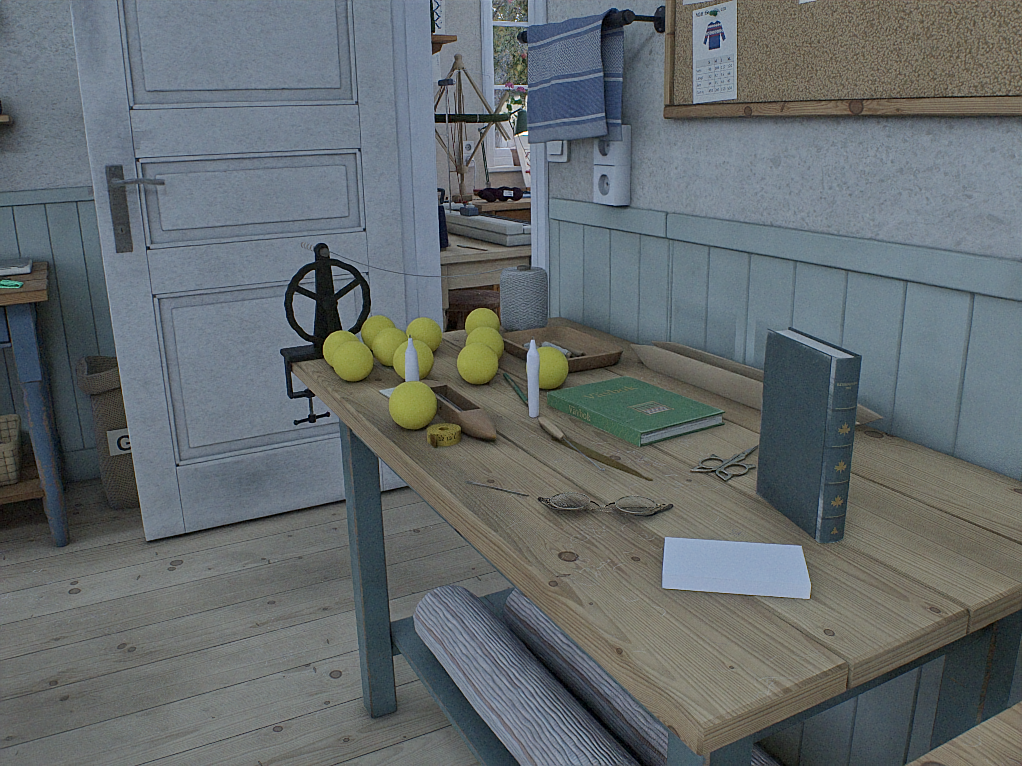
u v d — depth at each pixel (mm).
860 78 1067
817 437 818
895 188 1064
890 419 1126
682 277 1468
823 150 1156
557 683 1342
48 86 2596
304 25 2318
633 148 1535
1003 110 902
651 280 1547
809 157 1180
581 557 816
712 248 1389
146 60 2159
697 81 1336
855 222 1127
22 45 2536
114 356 2881
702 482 979
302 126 2378
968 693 916
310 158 2422
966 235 987
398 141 2569
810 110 1140
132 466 2661
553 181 1797
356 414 1236
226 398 2467
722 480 984
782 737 1407
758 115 1226
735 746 715
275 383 2524
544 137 1627
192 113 2237
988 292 963
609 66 1456
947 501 912
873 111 1051
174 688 1812
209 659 1914
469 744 1385
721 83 1289
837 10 1081
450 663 1457
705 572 754
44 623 2057
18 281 2332
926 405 1071
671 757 748
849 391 787
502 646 1422
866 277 1125
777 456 894
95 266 2786
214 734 1670
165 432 2404
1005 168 931
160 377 2362
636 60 1488
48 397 2737
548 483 986
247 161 2344
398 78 2523
